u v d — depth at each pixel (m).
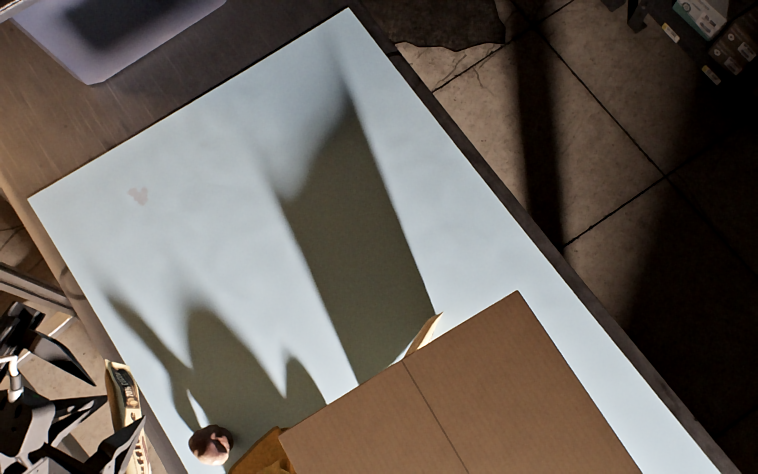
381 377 0.713
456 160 0.993
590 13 2.086
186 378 0.913
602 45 2.055
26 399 0.593
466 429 0.698
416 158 0.995
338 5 1.068
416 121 1.011
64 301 1.628
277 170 0.993
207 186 0.988
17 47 1.055
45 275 1.889
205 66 1.042
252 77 1.035
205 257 0.958
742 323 1.822
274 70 1.038
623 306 1.838
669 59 2.038
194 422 0.897
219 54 1.047
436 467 0.688
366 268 0.950
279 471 0.835
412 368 0.715
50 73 1.042
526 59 2.048
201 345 0.924
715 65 1.896
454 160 0.993
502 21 2.085
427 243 0.959
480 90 2.023
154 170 0.996
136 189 0.988
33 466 0.625
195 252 0.961
